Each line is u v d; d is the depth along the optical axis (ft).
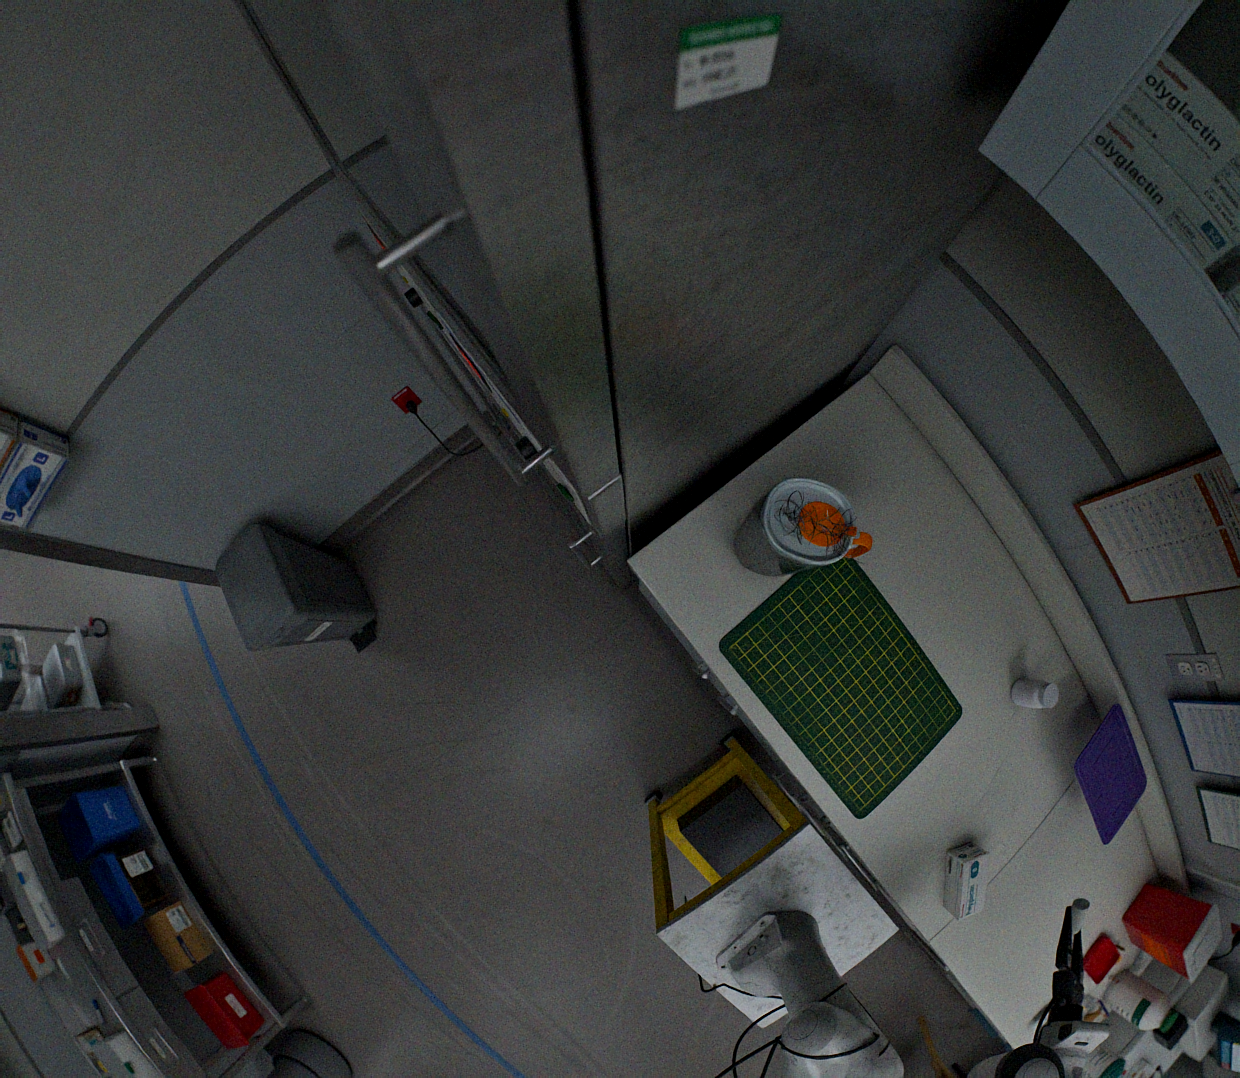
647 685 5.336
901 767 2.323
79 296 1.338
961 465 2.547
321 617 4.288
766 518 1.885
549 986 4.544
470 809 5.071
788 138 0.539
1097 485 1.732
